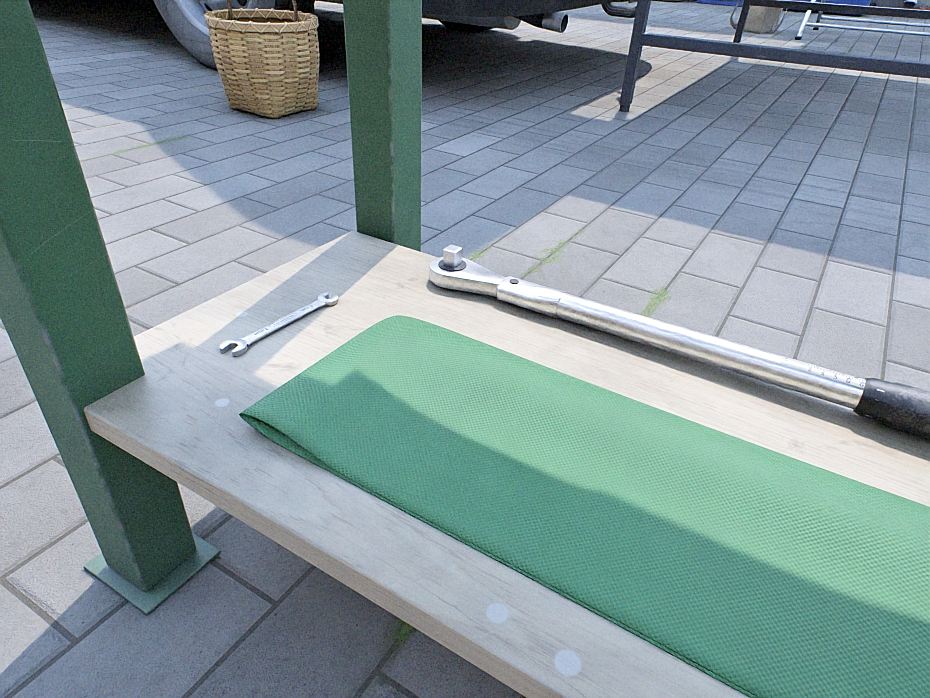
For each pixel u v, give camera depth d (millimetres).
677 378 459
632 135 1724
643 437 388
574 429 396
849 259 1106
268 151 1461
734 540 334
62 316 371
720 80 2425
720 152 1622
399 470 366
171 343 466
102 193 1199
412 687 455
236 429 392
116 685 448
